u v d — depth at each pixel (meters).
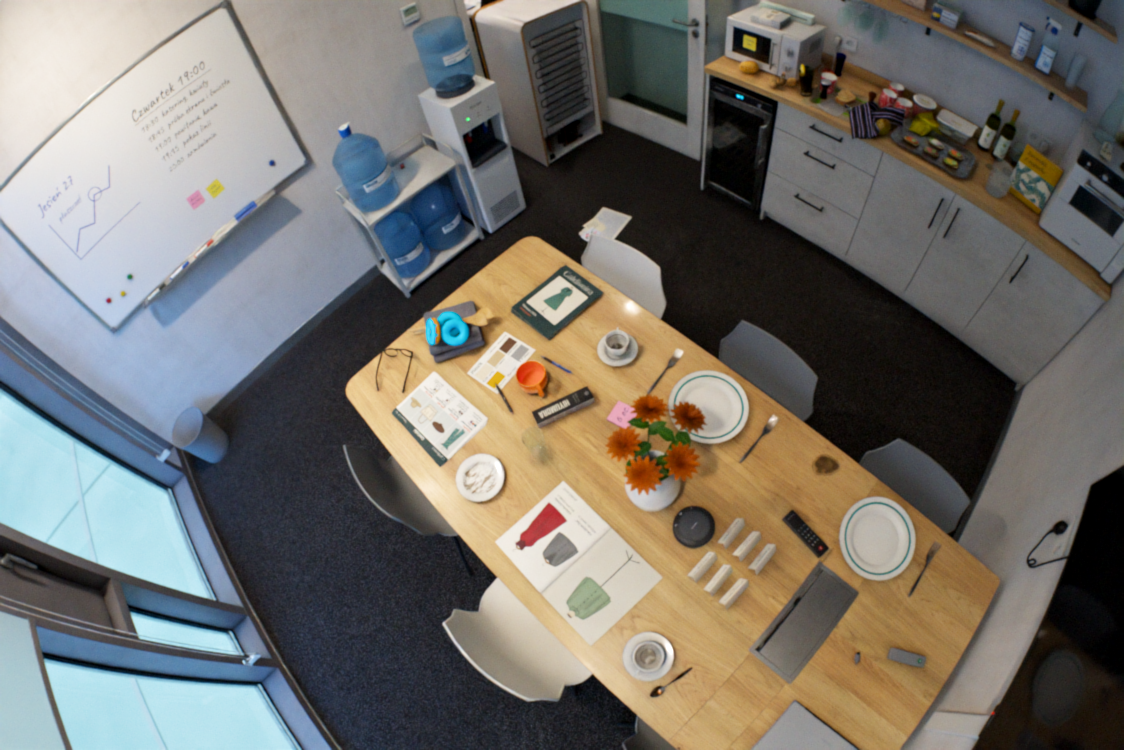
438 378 1.819
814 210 2.625
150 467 2.284
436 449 1.674
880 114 2.044
